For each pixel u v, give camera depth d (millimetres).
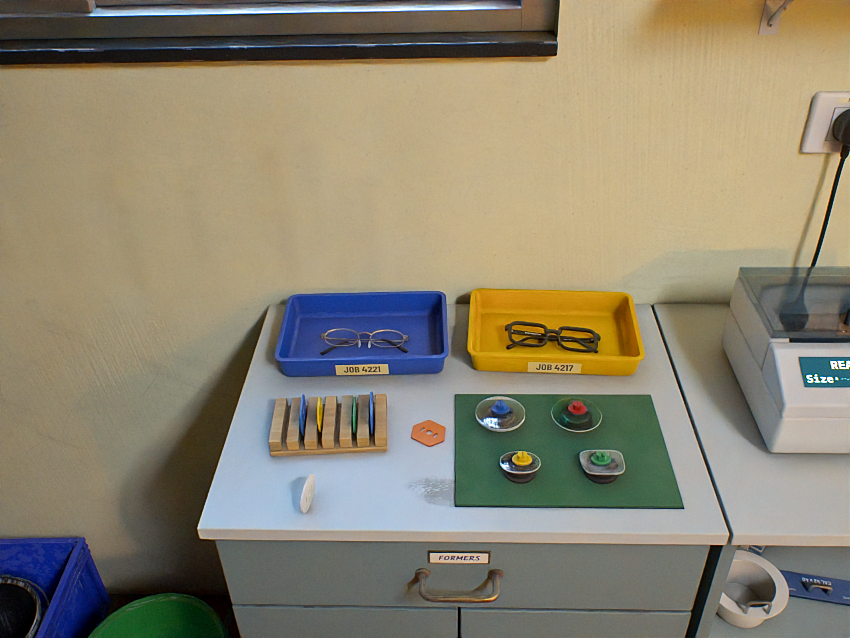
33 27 1096
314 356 1189
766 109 1097
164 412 1470
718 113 1103
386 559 980
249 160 1169
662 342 1201
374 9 1072
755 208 1186
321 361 1127
